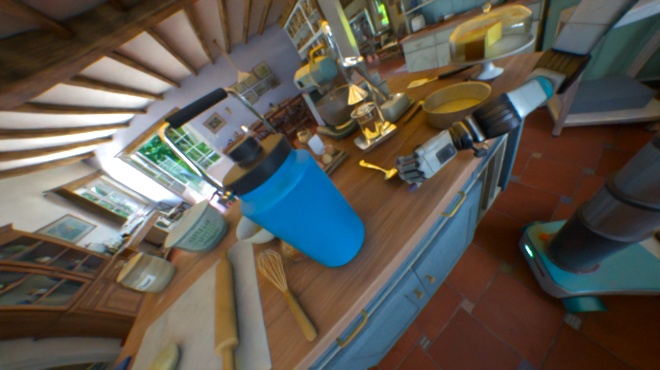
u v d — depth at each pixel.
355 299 0.307
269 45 4.670
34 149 2.009
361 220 0.429
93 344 1.769
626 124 0.940
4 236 1.649
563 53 0.315
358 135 0.769
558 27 0.987
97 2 1.176
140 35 1.774
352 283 0.330
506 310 0.737
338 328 0.299
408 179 0.392
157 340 0.479
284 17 4.123
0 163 1.887
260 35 4.450
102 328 1.832
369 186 0.501
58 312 1.577
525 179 1.091
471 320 0.781
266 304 0.389
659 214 0.303
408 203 0.395
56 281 1.860
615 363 0.486
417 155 0.338
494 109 0.272
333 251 0.321
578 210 0.480
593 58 1.071
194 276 0.635
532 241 0.707
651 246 0.496
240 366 0.311
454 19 1.782
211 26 2.703
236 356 0.330
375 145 0.619
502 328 0.703
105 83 1.979
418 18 2.151
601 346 0.519
